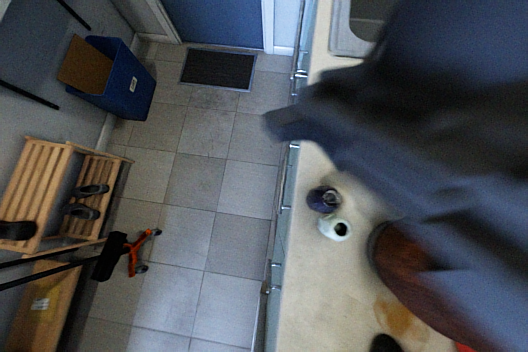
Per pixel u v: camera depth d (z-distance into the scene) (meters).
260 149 1.209
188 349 1.001
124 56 1.031
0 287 0.657
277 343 0.217
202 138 1.238
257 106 1.270
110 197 1.178
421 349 0.210
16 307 0.903
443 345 0.210
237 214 1.132
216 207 1.145
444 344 0.210
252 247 1.092
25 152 0.835
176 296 1.053
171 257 1.095
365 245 0.234
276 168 1.181
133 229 1.134
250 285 1.051
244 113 1.263
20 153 0.839
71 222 1.035
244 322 1.016
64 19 0.928
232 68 1.332
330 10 0.307
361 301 0.222
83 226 1.035
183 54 1.373
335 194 0.191
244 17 1.135
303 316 0.221
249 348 0.991
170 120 1.271
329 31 0.297
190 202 1.156
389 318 0.217
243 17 1.136
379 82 0.051
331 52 0.288
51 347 0.855
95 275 0.862
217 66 1.337
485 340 0.103
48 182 0.808
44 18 0.854
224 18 1.161
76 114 1.043
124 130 1.267
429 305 0.135
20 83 0.808
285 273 0.233
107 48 1.082
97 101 1.024
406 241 0.162
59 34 0.917
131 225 1.139
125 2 1.135
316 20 0.305
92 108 1.124
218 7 1.098
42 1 0.839
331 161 0.135
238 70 1.326
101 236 1.132
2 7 0.586
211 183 1.176
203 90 1.309
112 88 0.984
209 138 1.237
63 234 1.023
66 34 0.945
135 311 1.046
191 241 1.109
